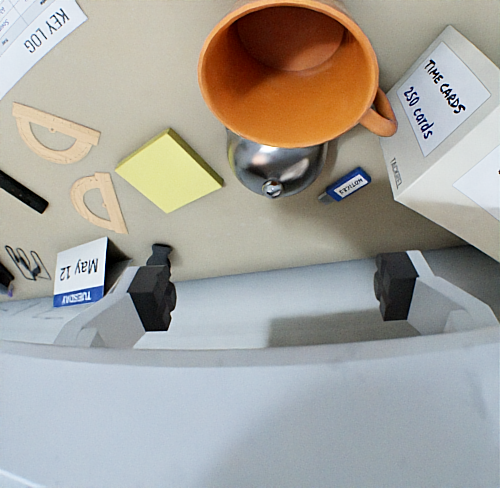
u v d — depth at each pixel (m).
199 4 0.179
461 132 0.150
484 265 0.362
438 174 0.171
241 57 0.194
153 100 0.248
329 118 0.170
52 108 0.246
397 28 0.183
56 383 0.062
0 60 0.190
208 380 0.063
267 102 0.189
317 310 0.408
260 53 0.206
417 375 0.059
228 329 0.434
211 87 0.149
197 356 0.069
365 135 0.267
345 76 0.174
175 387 0.062
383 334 0.364
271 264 0.442
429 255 0.396
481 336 0.064
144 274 0.110
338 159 0.292
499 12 0.149
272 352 0.069
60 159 0.299
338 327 0.387
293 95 0.196
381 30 0.187
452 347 0.063
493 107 0.130
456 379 0.056
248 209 0.357
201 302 0.472
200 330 0.446
